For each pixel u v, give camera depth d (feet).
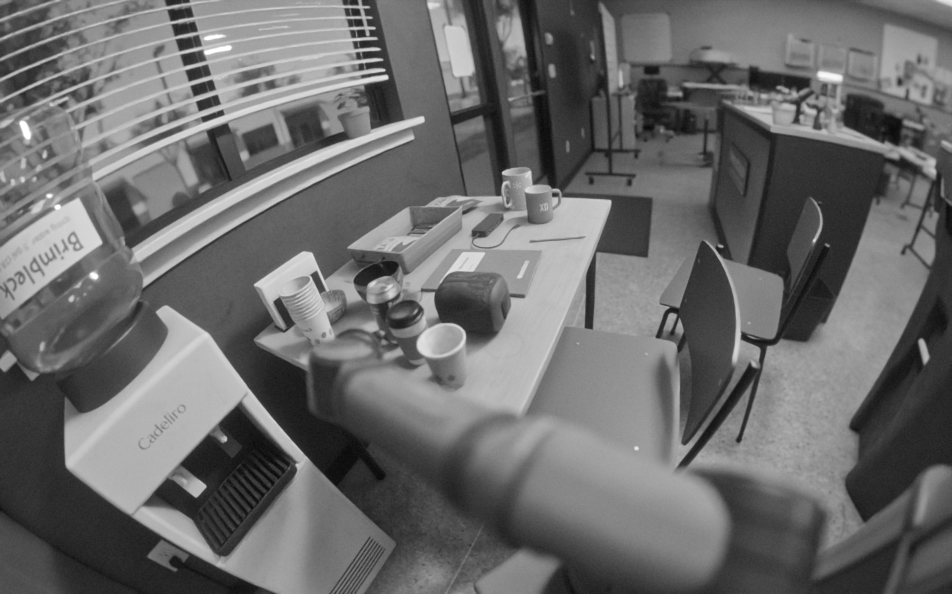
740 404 3.596
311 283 2.043
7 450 0.966
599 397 2.604
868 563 0.328
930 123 7.394
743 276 3.361
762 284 3.166
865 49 8.223
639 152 14.061
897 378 2.016
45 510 1.145
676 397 2.391
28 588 0.655
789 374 3.660
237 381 1.602
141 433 1.136
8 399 1.013
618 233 7.797
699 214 8.019
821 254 1.864
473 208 3.865
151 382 1.190
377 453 4.262
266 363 2.964
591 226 2.952
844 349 3.585
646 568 0.332
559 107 9.692
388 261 2.506
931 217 5.533
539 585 1.381
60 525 1.226
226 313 2.546
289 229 2.982
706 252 2.098
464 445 0.523
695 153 13.109
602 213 3.147
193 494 1.570
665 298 3.390
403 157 4.183
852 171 2.776
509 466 0.463
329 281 3.072
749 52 12.648
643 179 10.850
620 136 12.908
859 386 3.037
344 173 3.427
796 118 3.285
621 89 10.734
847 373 3.272
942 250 1.355
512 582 1.420
